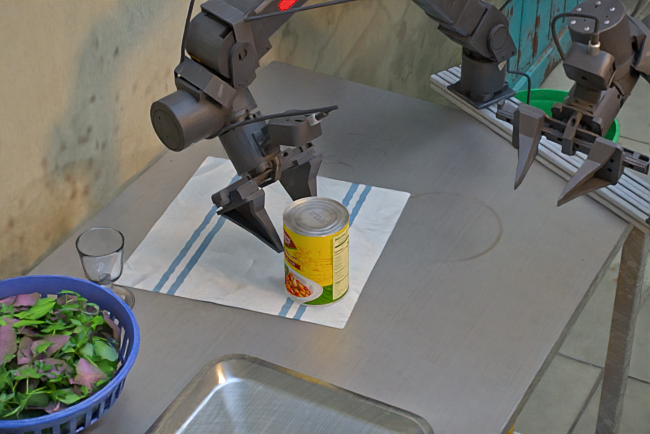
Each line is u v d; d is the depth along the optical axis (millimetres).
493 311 1580
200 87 1516
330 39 2263
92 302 1501
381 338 1544
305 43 2185
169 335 1550
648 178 1796
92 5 1646
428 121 1913
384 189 1778
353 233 1701
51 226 1698
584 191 1425
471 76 1892
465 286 1618
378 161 1833
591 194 1759
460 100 1939
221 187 1784
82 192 1738
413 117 1922
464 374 1495
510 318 1570
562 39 3521
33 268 1689
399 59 2553
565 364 2635
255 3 1519
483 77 1886
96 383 1388
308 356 1520
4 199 1598
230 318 1574
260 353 1525
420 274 1637
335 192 1773
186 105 1515
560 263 1652
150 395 1472
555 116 1459
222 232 1703
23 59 1557
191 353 1526
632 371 2617
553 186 1783
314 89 1985
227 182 1793
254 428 1429
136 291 1615
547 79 3504
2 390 1379
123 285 1622
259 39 1530
